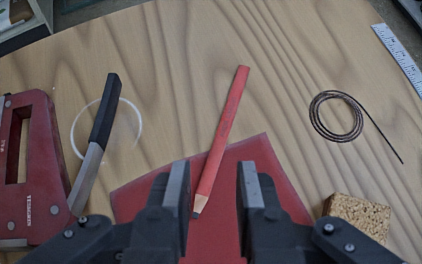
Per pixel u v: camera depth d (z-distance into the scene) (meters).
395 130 0.343
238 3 0.427
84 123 0.352
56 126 0.342
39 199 0.287
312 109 0.355
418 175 0.320
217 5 0.425
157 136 0.344
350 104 0.351
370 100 0.360
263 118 0.351
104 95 0.334
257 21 0.412
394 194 0.312
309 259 0.094
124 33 0.407
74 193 0.290
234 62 0.383
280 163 0.330
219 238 0.298
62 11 1.659
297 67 0.379
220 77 0.374
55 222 0.278
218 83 0.370
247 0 0.429
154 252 0.078
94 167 0.313
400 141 0.337
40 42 0.409
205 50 0.391
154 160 0.333
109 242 0.093
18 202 0.285
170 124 0.350
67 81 0.377
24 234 0.272
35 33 1.536
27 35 1.521
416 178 0.318
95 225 0.092
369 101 0.360
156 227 0.095
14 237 0.270
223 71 0.377
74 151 0.338
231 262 0.289
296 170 0.326
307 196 0.315
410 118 0.350
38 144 0.312
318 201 0.312
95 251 0.088
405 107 0.356
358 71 0.378
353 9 0.426
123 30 0.410
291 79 0.372
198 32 0.404
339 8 0.426
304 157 0.332
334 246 0.086
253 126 0.347
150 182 0.322
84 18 1.659
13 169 0.317
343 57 0.387
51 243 0.084
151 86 0.370
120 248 0.093
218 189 0.318
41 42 0.409
